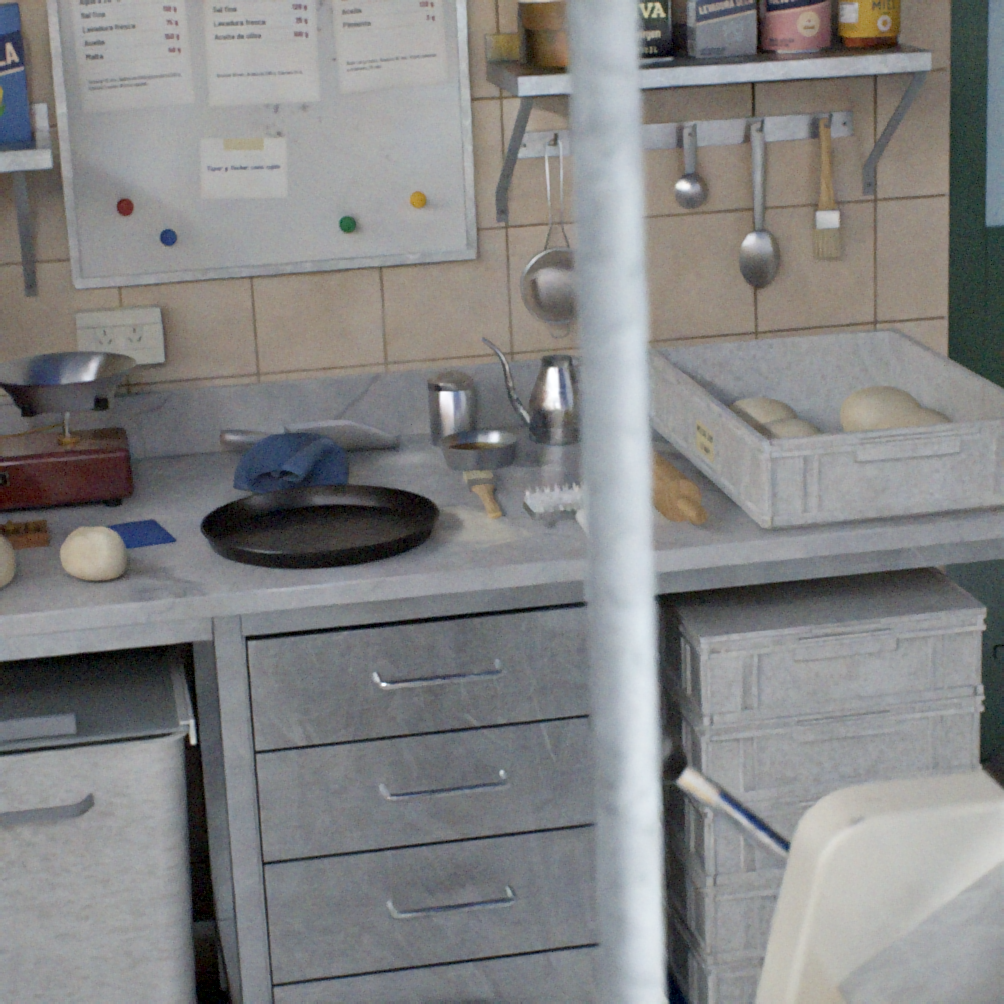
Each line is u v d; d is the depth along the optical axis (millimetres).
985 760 4295
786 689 3229
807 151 3769
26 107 3397
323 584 3014
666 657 3407
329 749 3107
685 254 3775
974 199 4010
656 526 3195
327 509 3338
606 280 735
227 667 3051
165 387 3670
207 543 3206
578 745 3173
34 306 3600
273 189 3614
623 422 747
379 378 3690
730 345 3682
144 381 3661
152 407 3633
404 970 3211
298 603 3013
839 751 3268
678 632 3290
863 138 3782
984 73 3956
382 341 3717
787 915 1464
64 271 3595
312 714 3090
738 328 3824
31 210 3562
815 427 3346
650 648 772
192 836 3869
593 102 721
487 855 3189
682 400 3513
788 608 3283
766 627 3211
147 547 3200
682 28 3668
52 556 3179
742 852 3273
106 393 3367
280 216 3628
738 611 3280
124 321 3586
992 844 1445
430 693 3113
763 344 3692
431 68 3613
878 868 1434
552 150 3686
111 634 3013
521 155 3679
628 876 788
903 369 3682
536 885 3215
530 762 3166
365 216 3653
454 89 3628
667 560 3094
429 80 3617
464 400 3619
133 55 3524
